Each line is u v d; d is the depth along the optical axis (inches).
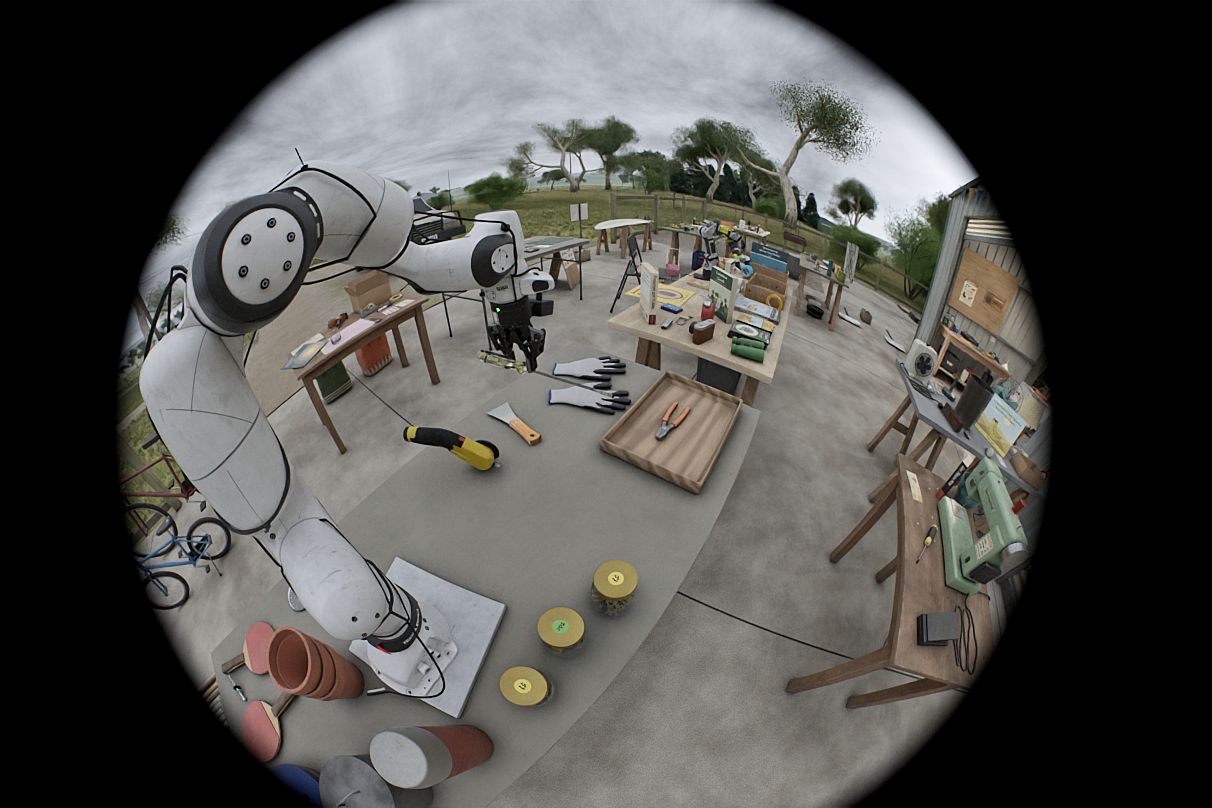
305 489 11.04
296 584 8.14
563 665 19.34
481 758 11.11
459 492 31.44
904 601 18.10
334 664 12.96
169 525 25.54
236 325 4.40
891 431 78.42
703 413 39.32
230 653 11.70
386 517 28.65
